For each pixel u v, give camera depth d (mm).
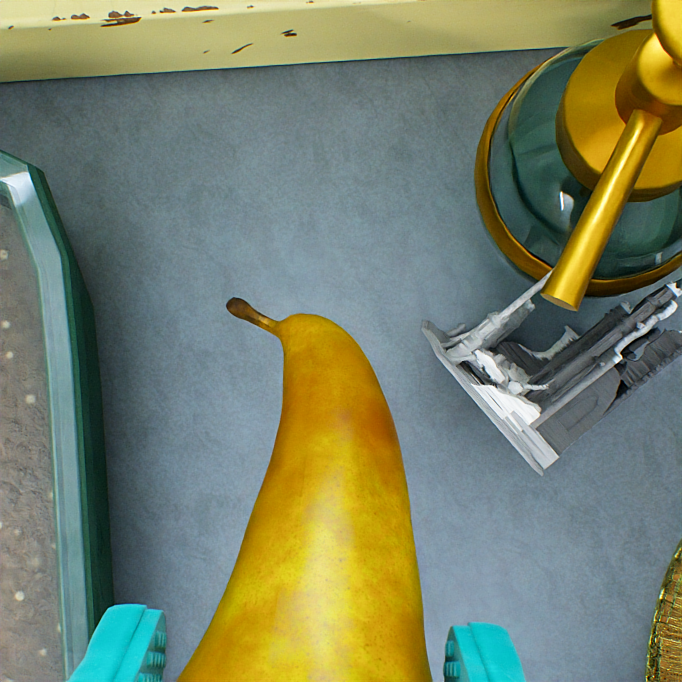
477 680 168
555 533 341
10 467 312
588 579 339
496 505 343
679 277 340
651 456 339
